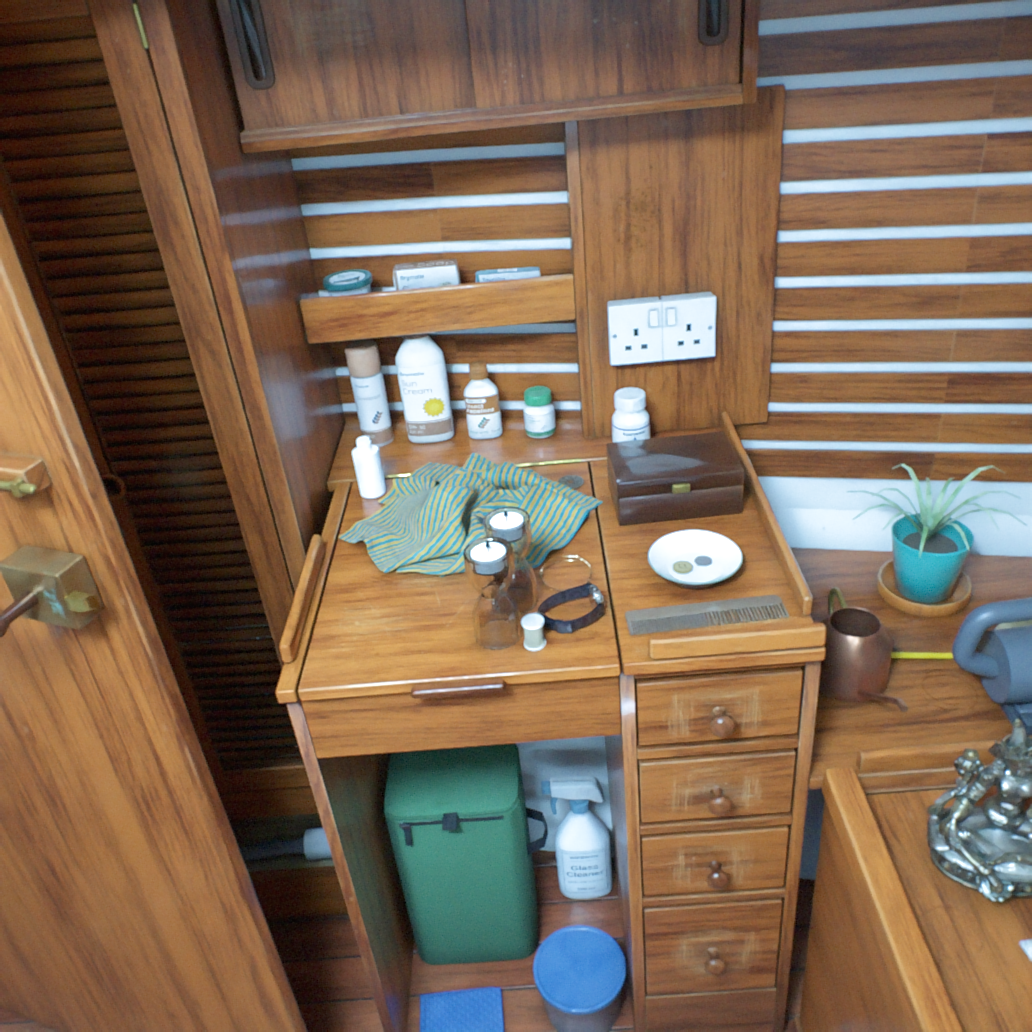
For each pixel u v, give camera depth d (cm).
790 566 107.6
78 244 103.3
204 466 118.7
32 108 96.4
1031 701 113.7
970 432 138.1
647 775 110.4
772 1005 135.6
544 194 132.6
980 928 93.8
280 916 164.7
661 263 129.5
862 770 111.2
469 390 142.4
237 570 126.5
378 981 131.3
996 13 110.9
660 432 143.0
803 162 123.2
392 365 150.5
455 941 151.7
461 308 132.4
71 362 110.1
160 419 114.8
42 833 113.7
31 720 99.9
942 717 117.6
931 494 145.3
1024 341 129.7
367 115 111.5
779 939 128.5
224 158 104.9
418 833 138.0
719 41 105.9
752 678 102.8
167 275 104.9
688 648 98.8
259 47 108.1
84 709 94.7
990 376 133.2
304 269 137.5
